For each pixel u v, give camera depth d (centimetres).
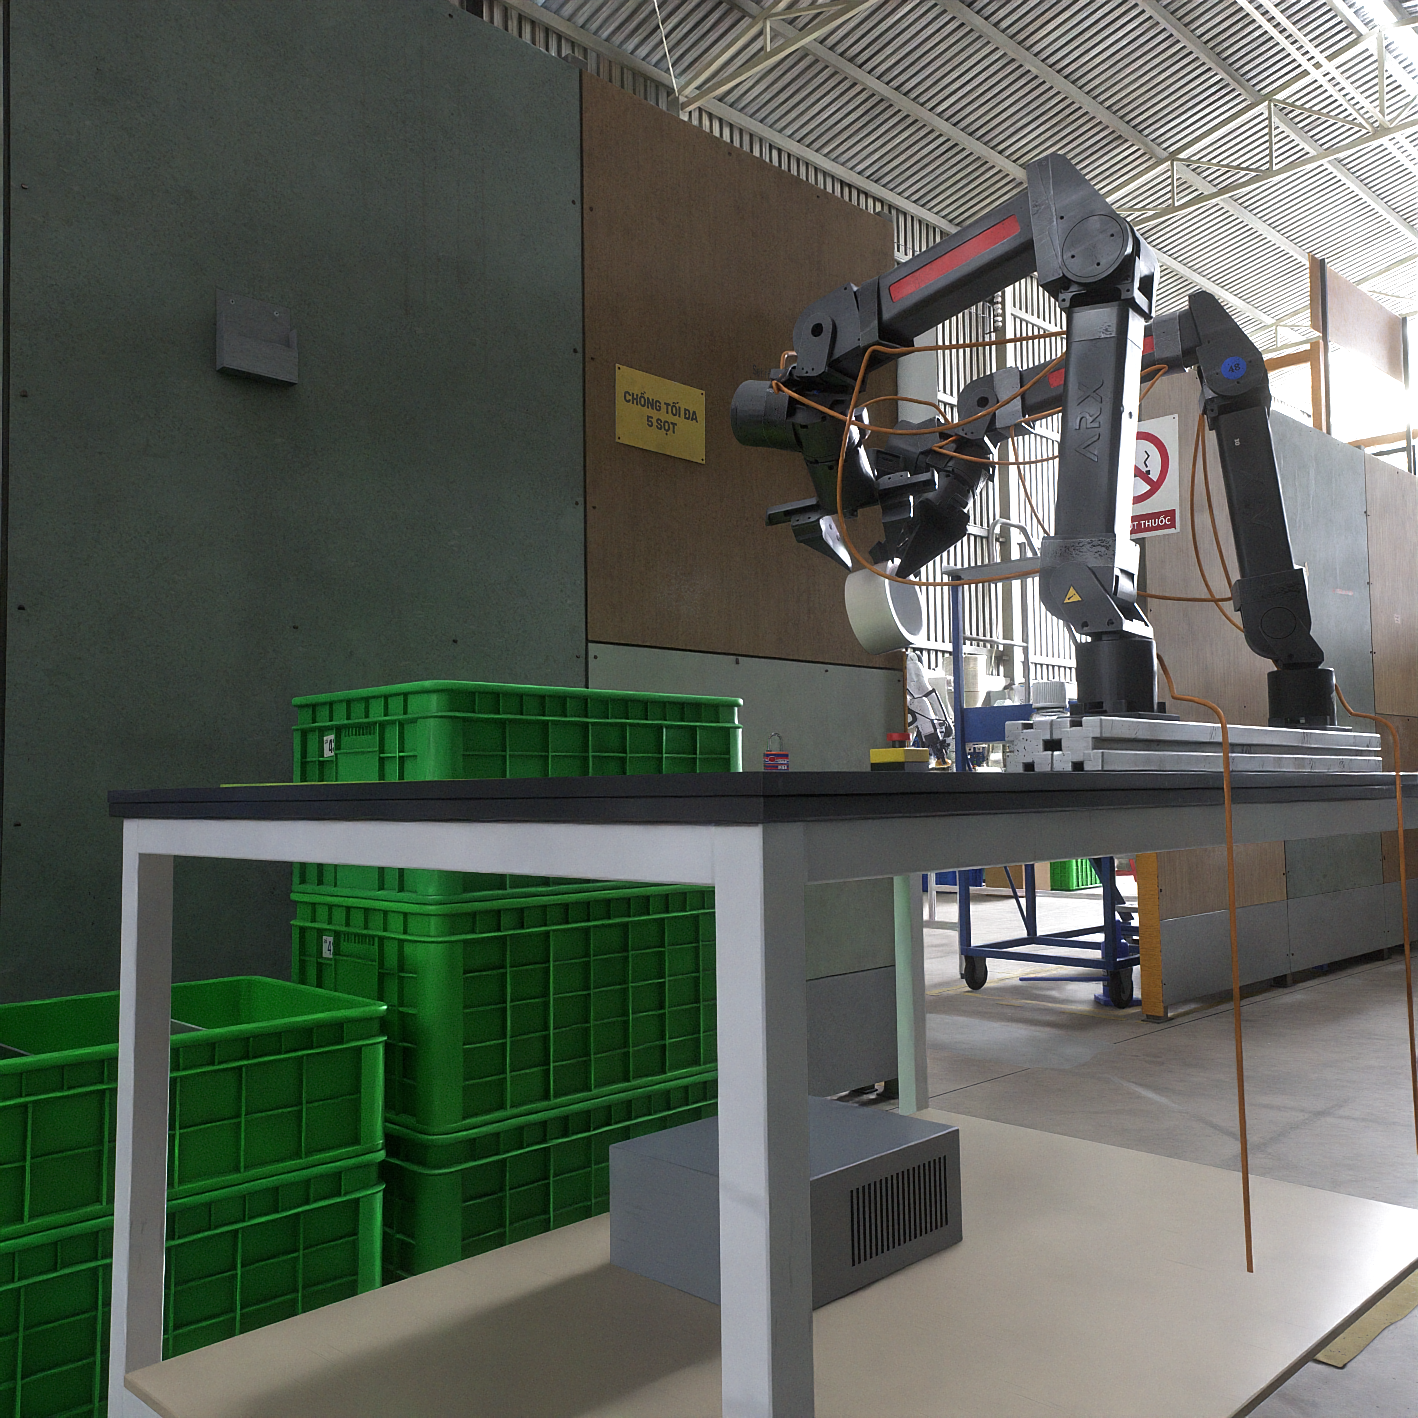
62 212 184.8
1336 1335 124.0
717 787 65.3
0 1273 130.5
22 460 179.1
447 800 82.7
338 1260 155.6
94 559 184.9
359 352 216.6
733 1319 64.8
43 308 182.2
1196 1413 107.2
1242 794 105.0
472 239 234.2
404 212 224.4
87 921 181.7
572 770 185.0
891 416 321.0
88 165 187.7
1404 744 574.8
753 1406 63.6
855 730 304.5
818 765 294.3
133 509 189.1
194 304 197.3
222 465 198.9
